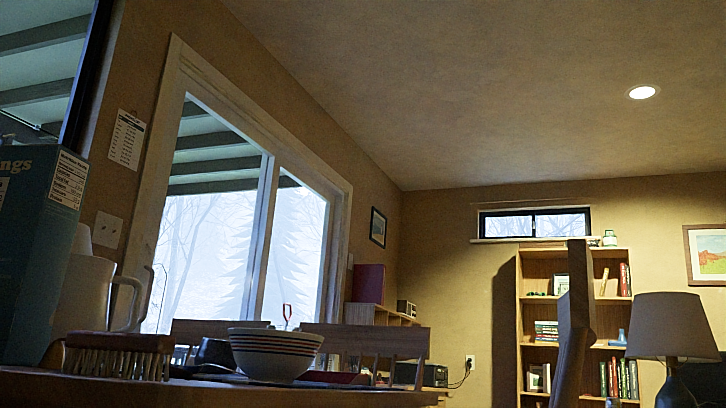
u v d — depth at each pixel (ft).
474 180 15.227
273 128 9.755
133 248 6.630
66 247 2.472
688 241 13.131
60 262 2.438
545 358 13.554
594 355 13.166
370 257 13.862
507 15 8.409
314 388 2.125
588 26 8.520
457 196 15.799
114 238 6.407
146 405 1.462
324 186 12.082
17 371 1.681
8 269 2.275
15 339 2.208
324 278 11.927
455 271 15.140
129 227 6.631
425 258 15.586
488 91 10.604
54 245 2.403
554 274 13.841
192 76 7.937
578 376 1.767
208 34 8.250
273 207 9.845
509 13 8.361
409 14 8.555
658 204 13.706
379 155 14.016
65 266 2.468
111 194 6.420
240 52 9.004
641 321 6.290
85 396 1.548
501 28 8.722
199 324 6.134
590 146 12.616
